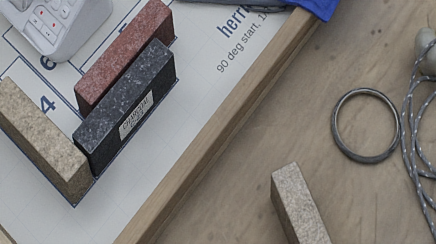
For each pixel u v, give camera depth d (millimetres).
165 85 852
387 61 882
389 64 880
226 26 899
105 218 801
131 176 821
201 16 907
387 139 839
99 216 803
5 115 814
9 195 818
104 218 801
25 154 839
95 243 790
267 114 860
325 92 868
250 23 899
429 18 904
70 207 809
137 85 821
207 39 892
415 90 863
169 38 883
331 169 827
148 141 838
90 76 829
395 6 914
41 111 815
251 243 795
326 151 836
